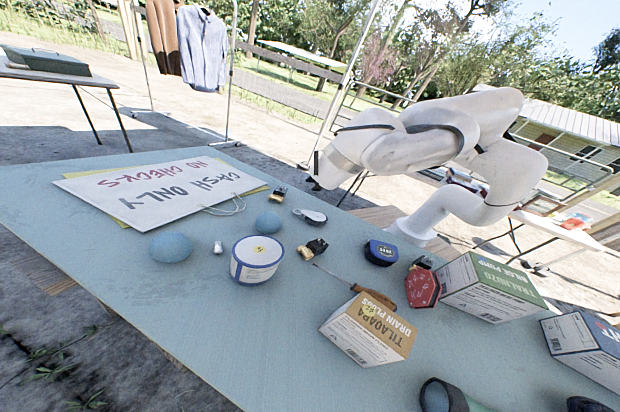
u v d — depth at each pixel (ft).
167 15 5.721
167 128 8.148
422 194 10.352
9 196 1.221
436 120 0.917
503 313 1.380
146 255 1.162
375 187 9.315
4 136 5.062
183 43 5.598
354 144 0.938
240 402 0.787
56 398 2.081
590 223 15.935
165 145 6.981
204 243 1.342
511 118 1.074
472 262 1.442
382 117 0.871
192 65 6.160
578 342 1.326
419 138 0.829
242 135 9.948
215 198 1.694
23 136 5.266
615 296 7.286
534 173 1.075
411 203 8.974
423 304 1.282
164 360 2.544
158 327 0.906
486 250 7.354
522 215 4.529
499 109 1.005
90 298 2.850
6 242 3.128
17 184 1.305
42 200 1.262
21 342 2.328
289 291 1.232
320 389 0.889
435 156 0.897
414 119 0.981
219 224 1.518
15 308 2.547
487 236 8.393
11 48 3.382
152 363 2.492
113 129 6.868
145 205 1.419
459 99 0.976
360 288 1.306
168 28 5.930
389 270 1.633
